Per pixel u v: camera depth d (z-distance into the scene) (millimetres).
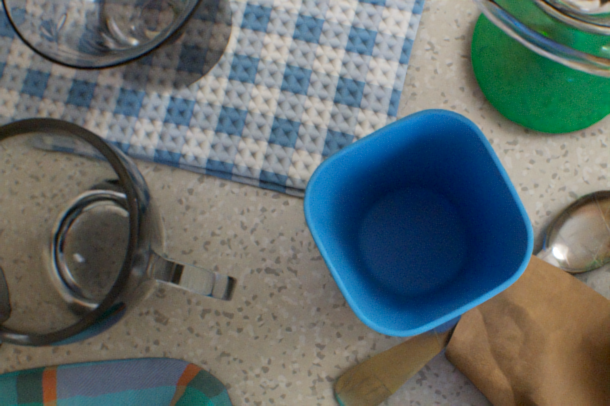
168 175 400
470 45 405
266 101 400
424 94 403
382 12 403
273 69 401
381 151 321
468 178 345
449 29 405
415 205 395
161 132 398
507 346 357
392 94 399
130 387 388
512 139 402
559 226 395
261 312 396
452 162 346
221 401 382
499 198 317
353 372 388
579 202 395
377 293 364
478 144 305
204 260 398
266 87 401
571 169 401
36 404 385
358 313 296
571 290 380
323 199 317
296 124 399
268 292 396
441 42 405
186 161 397
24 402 384
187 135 398
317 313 396
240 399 393
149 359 392
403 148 331
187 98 400
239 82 401
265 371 394
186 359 394
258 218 399
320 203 314
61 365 392
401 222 395
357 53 402
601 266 391
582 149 401
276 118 400
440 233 395
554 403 349
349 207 361
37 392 386
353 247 379
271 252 398
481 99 403
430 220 395
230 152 397
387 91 399
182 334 395
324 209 321
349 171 323
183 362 391
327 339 395
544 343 359
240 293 396
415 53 405
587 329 374
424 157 351
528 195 400
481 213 355
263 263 397
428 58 404
